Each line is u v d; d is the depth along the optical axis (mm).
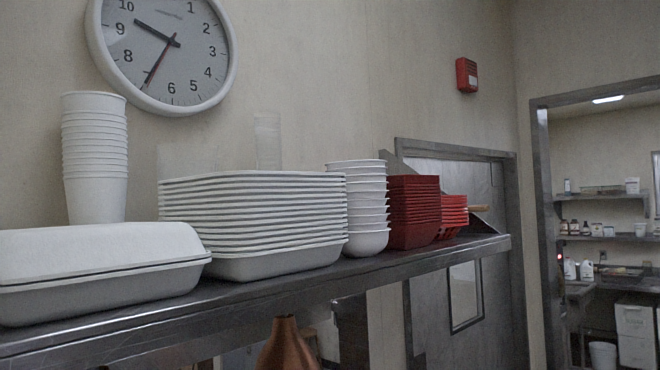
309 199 633
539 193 2182
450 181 1810
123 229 459
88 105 673
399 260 745
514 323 2170
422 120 1587
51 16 745
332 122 1238
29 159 709
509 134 2169
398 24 1513
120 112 712
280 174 593
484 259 1992
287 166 1107
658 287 4154
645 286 4222
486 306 1977
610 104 4586
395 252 824
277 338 913
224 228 556
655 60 1864
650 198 4728
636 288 4230
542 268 2174
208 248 566
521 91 2253
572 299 4045
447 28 1770
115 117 698
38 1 732
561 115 5104
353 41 1329
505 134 2132
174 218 631
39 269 389
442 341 1686
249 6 1052
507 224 2192
